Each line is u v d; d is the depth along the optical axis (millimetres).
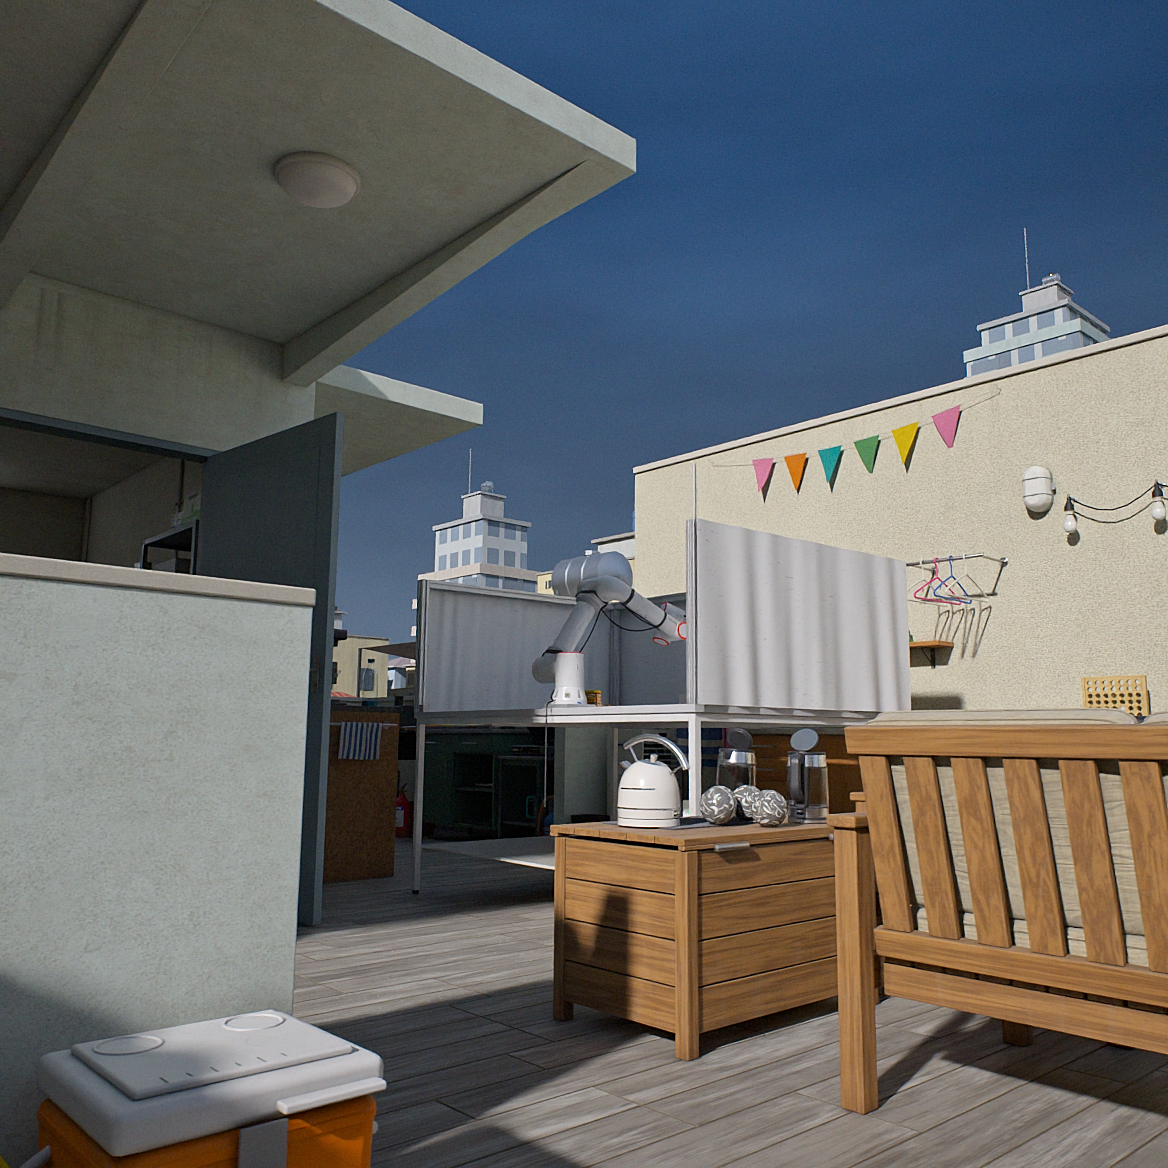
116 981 1471
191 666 1590
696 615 3579
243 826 1620
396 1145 1846
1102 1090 2176
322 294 4700
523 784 7145
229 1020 1449
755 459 6240
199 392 4972
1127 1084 2218
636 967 2500
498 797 6988
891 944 2057
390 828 5460
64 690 1464
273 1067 1268
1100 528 4717
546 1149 1835
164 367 4869
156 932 1515
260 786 1645
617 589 4378
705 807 2761
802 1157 1809
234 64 3099
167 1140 1147
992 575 5079
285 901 1653
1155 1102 2105
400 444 6556
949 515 5285
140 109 3326
